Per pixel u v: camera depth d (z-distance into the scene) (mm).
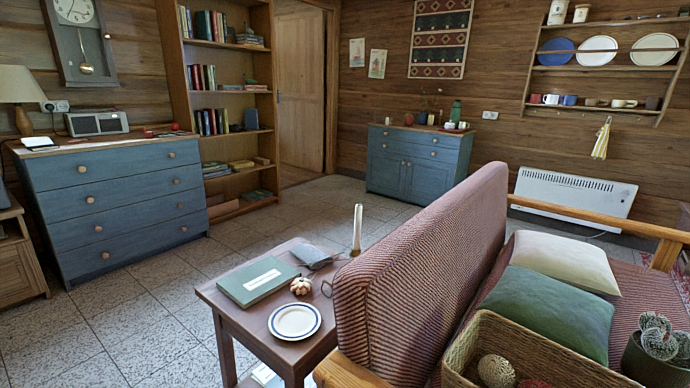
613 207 2462
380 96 3577
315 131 4132
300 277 1032
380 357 691
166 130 2269
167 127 2402
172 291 1837
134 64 2146
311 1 3256
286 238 2499
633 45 2204
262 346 779
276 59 4240
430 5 2985
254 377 1144
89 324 1574
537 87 2640
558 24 2364
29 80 1603
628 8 2197
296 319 843
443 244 954
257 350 890
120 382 1284
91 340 1480
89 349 1432
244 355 1430
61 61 1764
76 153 1661
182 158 2121
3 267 1548
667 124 2226
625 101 2262
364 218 2919
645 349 824
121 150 1823
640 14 2168
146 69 2210
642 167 2366
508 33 2669
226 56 2647
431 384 857
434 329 956
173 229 2190
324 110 4145
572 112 2525
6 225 1732
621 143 2404
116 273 1984
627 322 1102
